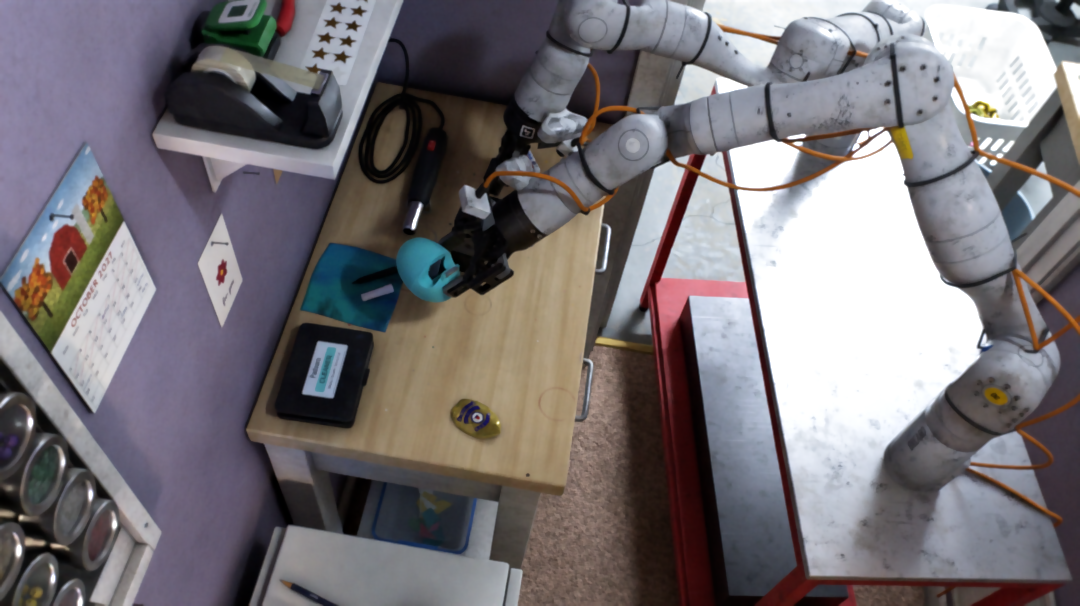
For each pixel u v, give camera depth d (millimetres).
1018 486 1370
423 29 1547
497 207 1151
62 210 673
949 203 1031
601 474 2221
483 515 1940
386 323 1344
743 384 2121
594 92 1609
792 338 1484
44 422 675
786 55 1181
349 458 1251
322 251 1408
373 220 1455
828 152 1714
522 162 1155
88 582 806
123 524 859
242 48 790
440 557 1302
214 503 1157
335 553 1289
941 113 1033
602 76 1576
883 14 1484
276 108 811
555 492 1245
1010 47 3147
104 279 754
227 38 830
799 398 1418
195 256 949
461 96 1663
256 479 1331
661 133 1054
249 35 836
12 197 613
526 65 1580
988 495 1355
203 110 783
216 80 763
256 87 806
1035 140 2054
